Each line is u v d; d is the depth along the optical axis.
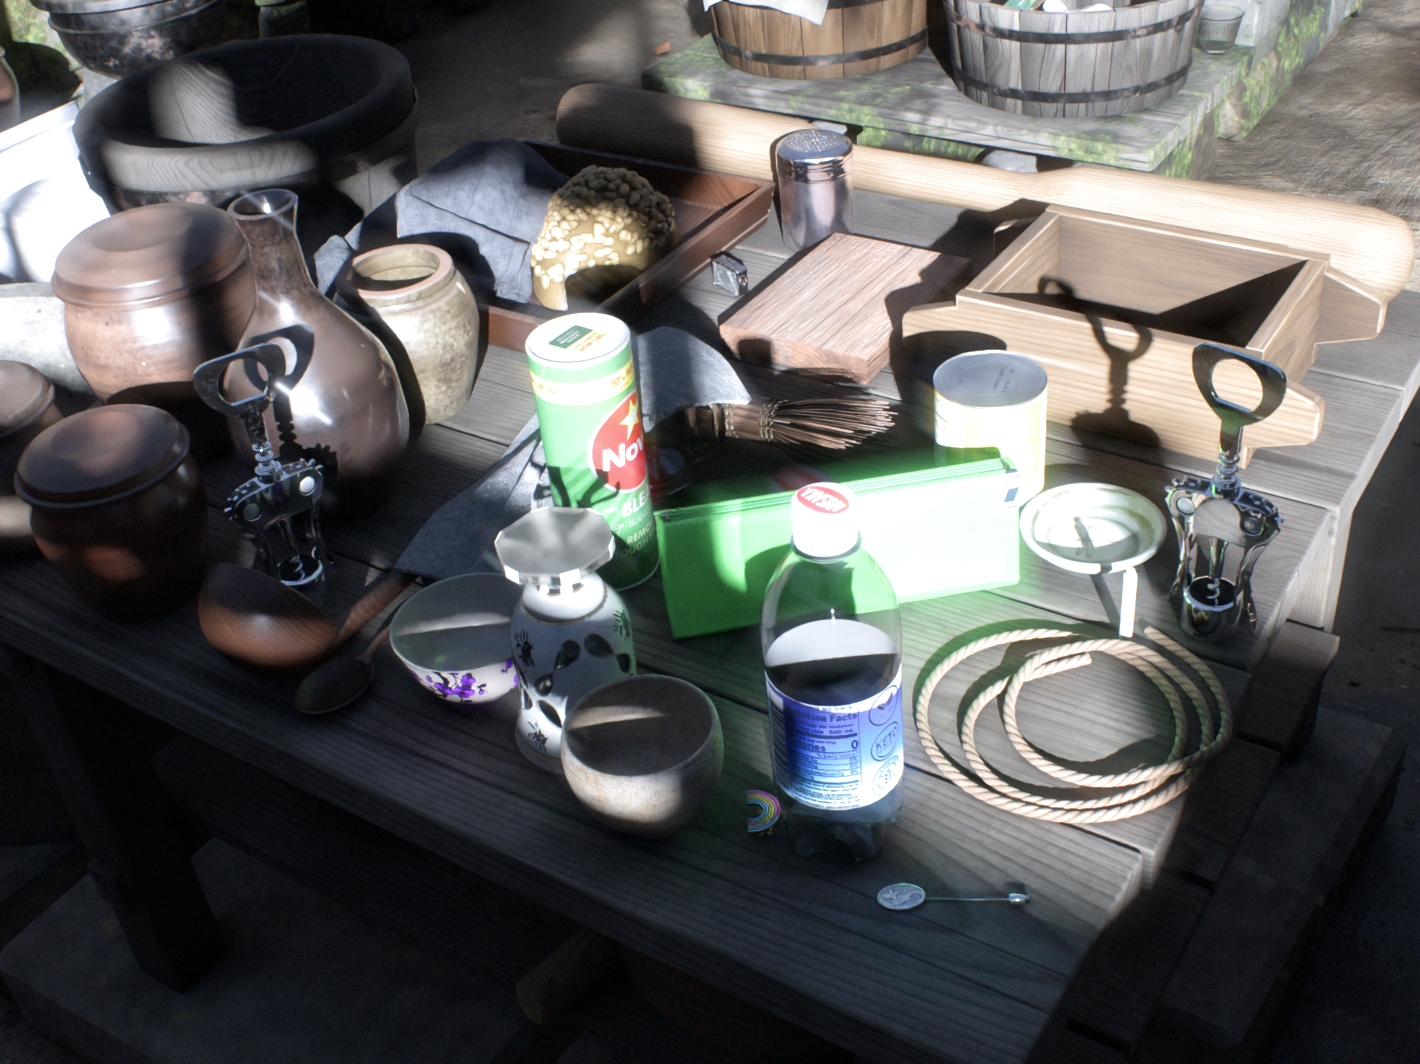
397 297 1.221
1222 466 0.943
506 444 1.266
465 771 0.963
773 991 0.826
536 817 0.927
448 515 1.142
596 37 3.895
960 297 1.203
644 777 0.852
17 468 1.063
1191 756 0.901
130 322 1.183
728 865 0.884
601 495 1.047
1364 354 1.259
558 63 3.765
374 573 1.136
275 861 1.338
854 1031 0.803
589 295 1.416
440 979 1.442
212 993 1.450
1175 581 1.005
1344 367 1.246
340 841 1.343
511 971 1.215
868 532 1.022
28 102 3.881
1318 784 1.540
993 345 1.209
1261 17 2.920
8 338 1.673
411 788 0.955
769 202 1.529
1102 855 0.865
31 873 1.605
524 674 0.933
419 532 1.131
